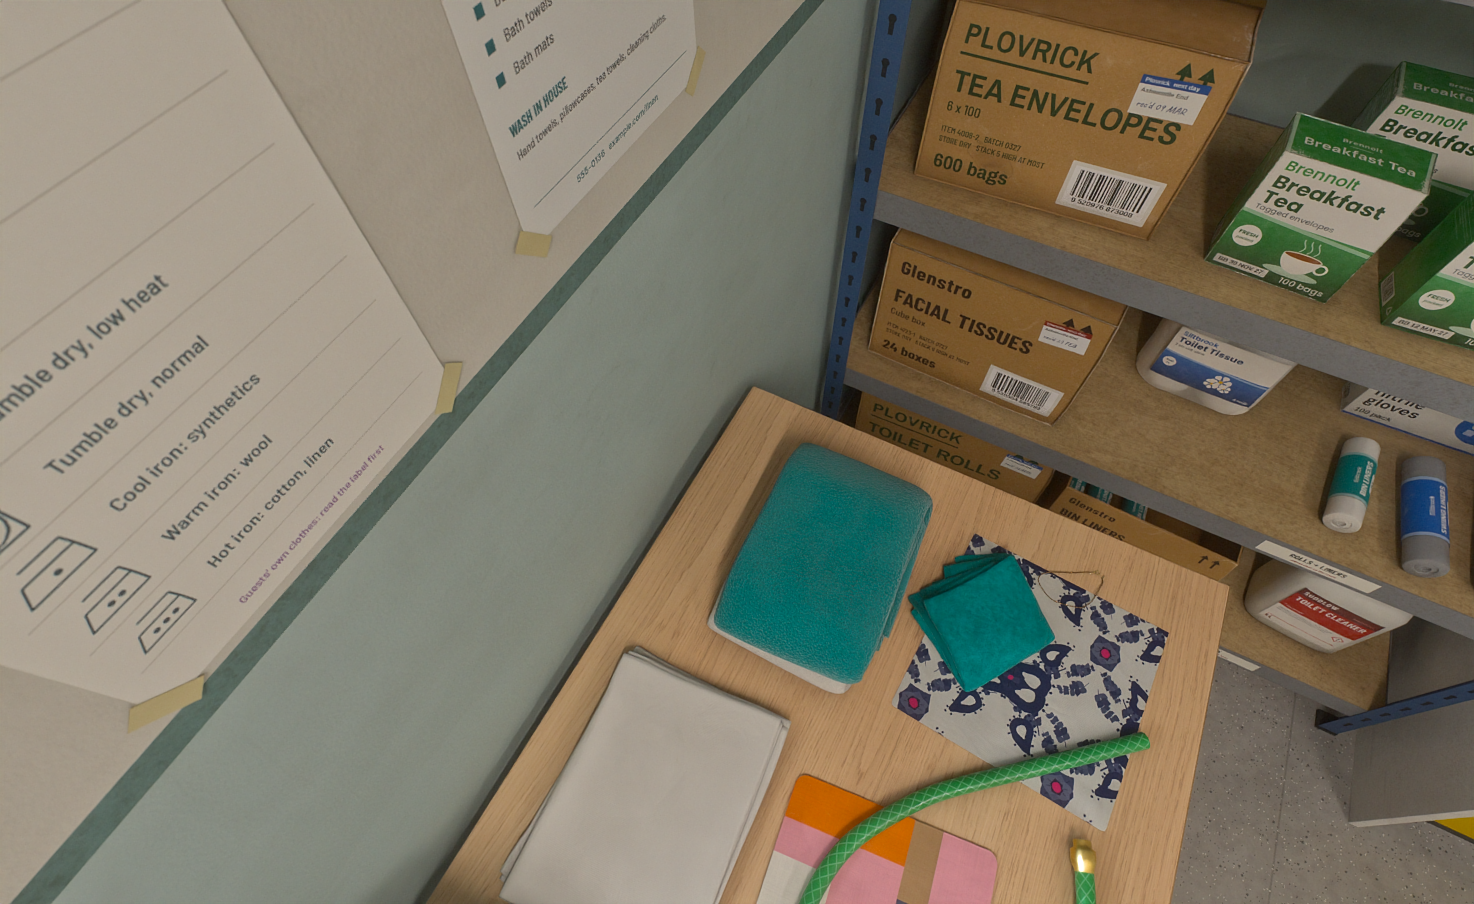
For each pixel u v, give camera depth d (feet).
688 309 2.329
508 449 1.699
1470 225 2.520
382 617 1.520
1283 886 4.541
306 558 1.257
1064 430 4.151
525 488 1.844
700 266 2.279
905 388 4.310
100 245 0.788
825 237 3.477
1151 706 2.429
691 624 2.584
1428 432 4.057
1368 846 4.649
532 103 1.302
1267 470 4.008
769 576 2.343
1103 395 4.274
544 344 1.659
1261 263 2.913
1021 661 2.506
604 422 2.105
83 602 0.928
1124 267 3.011
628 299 1.937
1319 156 2.554
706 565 2.698
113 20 0.721
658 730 2.352
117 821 1.119
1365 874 4.571
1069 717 2.411
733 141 2.132
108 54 0.728
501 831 2.252
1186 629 2.562
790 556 2.377
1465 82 2.759
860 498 2.456
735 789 2.261
